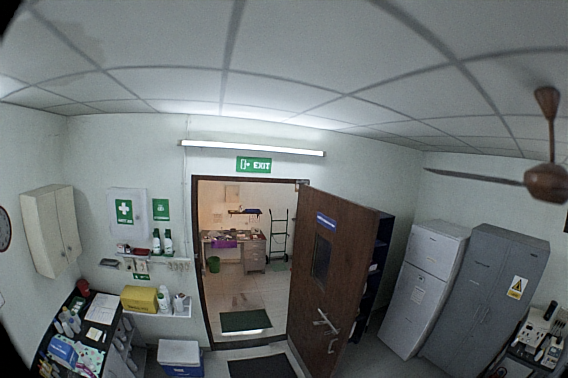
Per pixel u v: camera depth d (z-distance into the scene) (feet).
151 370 3.556
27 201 1.389
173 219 4.750
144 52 1.329
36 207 1.557
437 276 4.987
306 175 6.050
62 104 2.011
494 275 3.563
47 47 0.455
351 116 3.928
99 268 3.828
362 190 6.946
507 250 3.342
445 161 7.005
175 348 4.317
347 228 3.851
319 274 5.674
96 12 0.529
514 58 0.680
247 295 9.691
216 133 4.935
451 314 4.578
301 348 5.386
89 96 2.115
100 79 1.626
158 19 0.908
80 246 3.152
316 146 6.052
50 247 1.855
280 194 13.683
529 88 0.863
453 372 3.391
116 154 3.917
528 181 0.959
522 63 0.660
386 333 6.377
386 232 6.274
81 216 3.534
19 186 1.244
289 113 4.248
